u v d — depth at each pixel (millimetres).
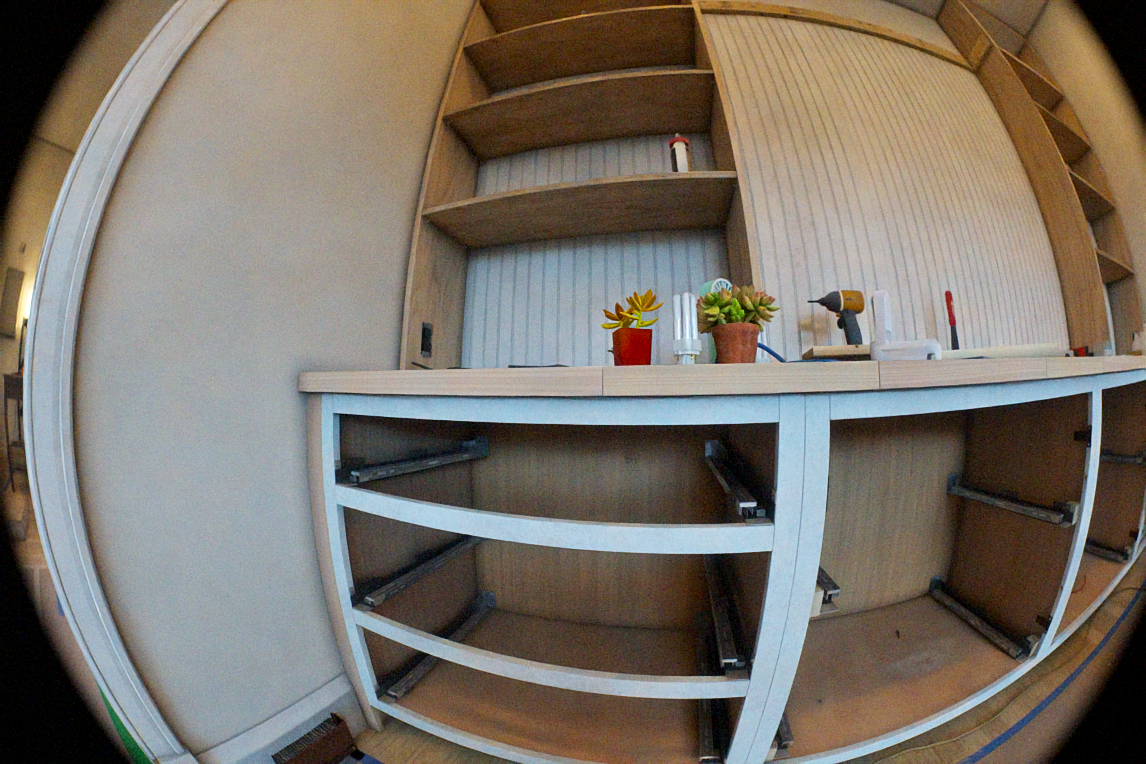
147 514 249
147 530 240
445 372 540
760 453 632
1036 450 482
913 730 301
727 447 1028
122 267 220
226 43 268
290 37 413
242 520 444
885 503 894
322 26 483
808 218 1039
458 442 1118
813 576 424
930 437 876
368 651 602
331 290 710
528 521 518
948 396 400
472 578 1118
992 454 685
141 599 179
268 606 445
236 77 333
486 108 1014
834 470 949
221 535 390
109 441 200
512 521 523
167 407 322
